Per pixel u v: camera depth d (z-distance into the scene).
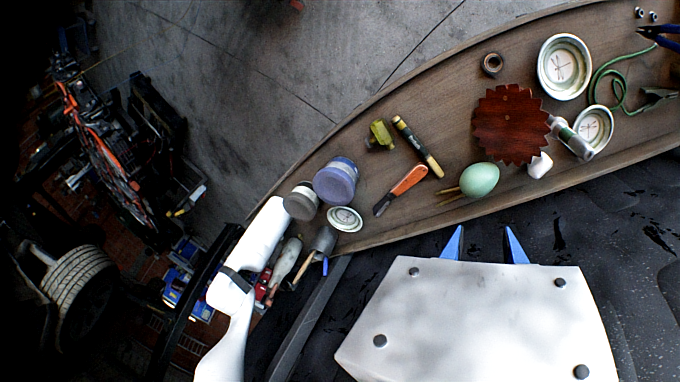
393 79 0.879
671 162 0.117
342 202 0.361
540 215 0.315
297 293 0.672
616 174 0.230
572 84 0.155
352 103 1.021
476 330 0.063
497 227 0.376
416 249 0.489
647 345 0.063
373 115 0.284
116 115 0.552
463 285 0.086
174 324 1.355
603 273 0.161
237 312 0.315
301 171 0.401
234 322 0.301
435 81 0.226
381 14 0.616
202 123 1.192
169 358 1.137
